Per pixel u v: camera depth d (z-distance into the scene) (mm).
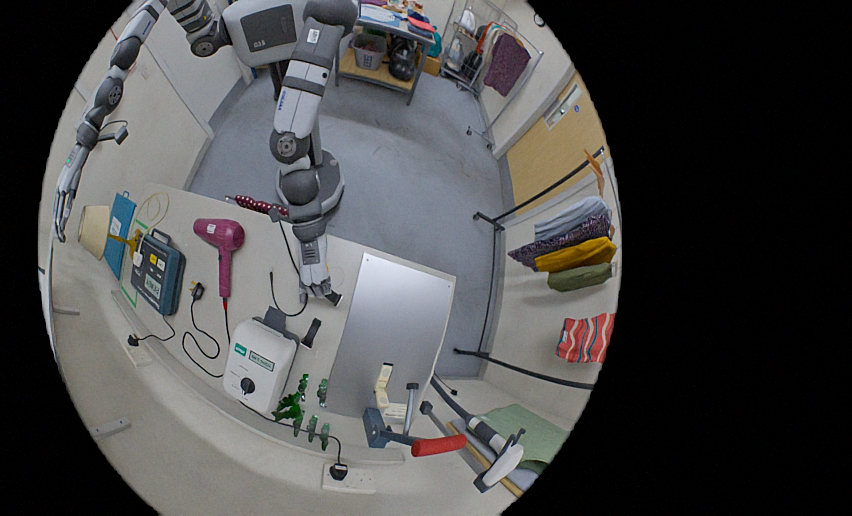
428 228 1452
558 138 471
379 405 366
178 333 485
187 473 112
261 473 229
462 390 918
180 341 480
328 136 1636
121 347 282
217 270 524
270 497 163
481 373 1138
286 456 319
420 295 480
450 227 1448
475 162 1577
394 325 469
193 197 576
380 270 497
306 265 340
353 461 340
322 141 1626
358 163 1572
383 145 1606
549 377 285
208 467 168
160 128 961
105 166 508
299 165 280
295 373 465
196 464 154
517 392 605
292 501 168
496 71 902
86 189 358
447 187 1519
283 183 299
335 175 1285
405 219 1470
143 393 224
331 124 1665
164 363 397
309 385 458
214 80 1315
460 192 1509
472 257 1393
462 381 1100
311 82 205
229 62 1360
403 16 1008
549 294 626
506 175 1417
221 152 1660
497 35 523
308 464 309
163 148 1088
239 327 376
